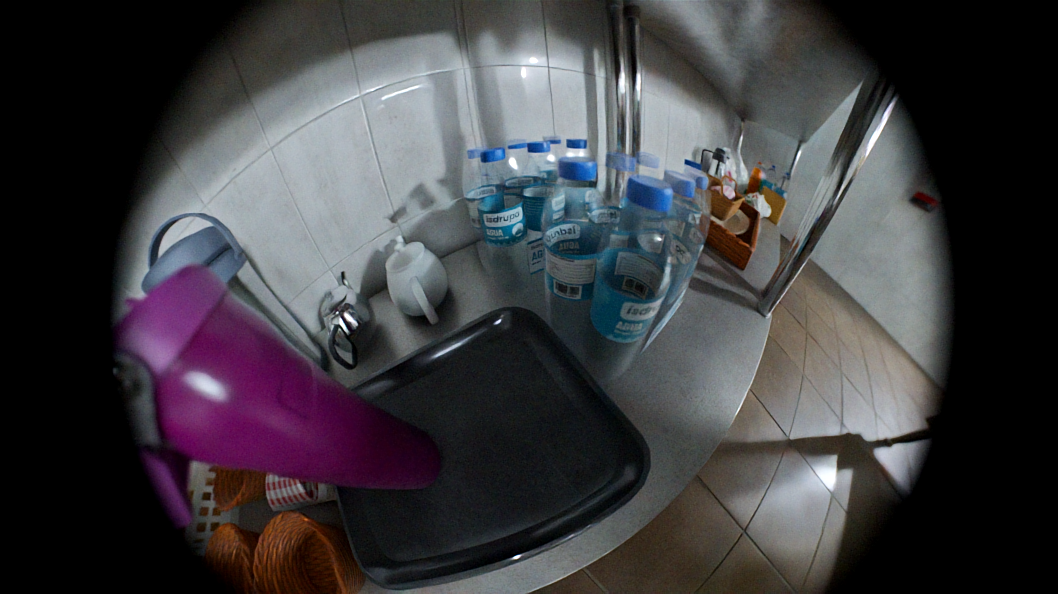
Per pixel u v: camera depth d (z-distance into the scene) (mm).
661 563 137
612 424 183
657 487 153
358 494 123
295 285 274
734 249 373
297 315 306
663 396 231
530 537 112
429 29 120
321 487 108
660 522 208
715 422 185
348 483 64
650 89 394
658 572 123
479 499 146
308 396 57
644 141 554
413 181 345
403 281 292
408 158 306
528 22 167
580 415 204
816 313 406
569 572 94
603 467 163
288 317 205
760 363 380
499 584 84
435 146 320
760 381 345
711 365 242
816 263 666
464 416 211
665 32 179
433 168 351
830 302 411
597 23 188
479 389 232
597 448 178
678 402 221
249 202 113
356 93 148
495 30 167
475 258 447
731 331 271
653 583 108
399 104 214
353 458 71
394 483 102
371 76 140
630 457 159
